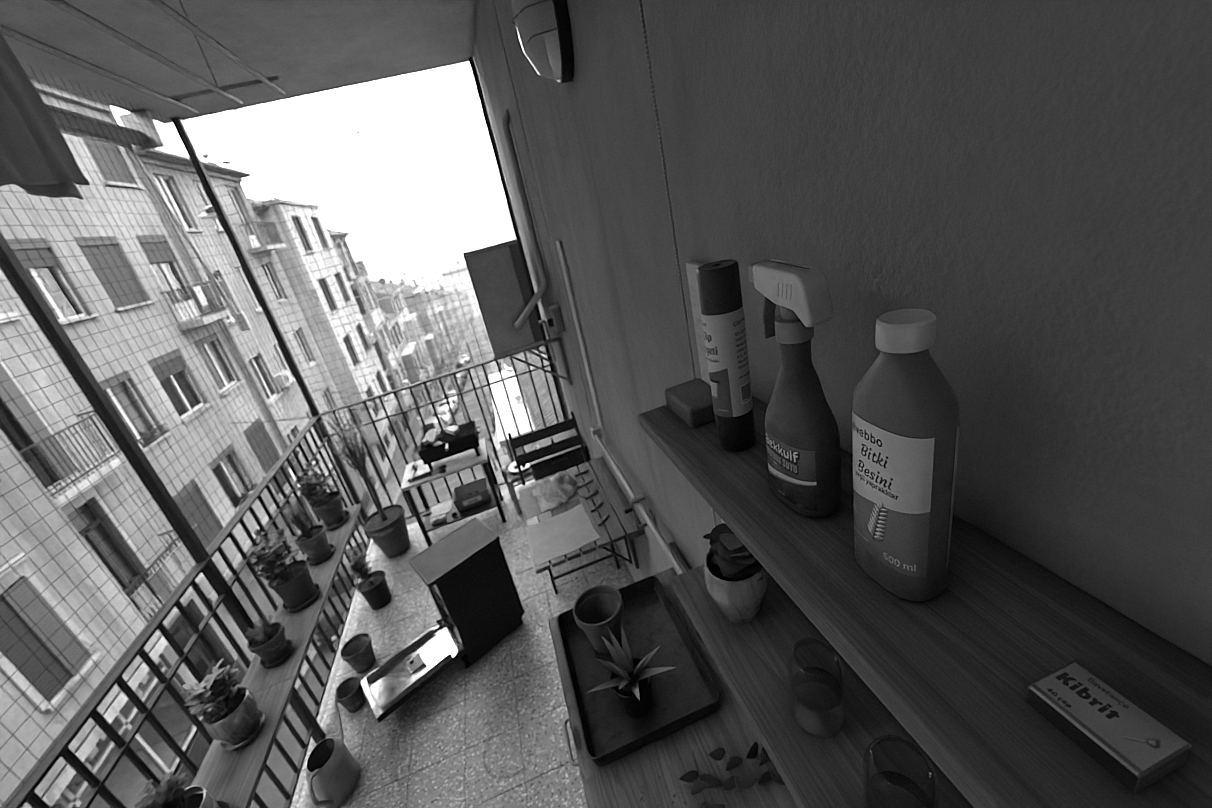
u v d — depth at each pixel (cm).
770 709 65.2
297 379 330.8
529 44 109.9
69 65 189.9
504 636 264.4
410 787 205.3
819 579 40.8
